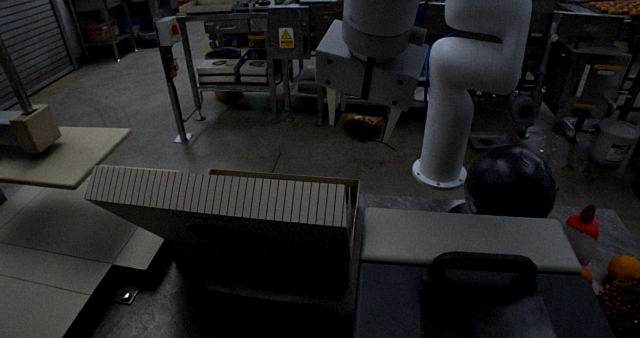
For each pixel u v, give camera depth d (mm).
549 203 530
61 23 4193
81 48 4691
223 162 2556
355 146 2659
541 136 2698
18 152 613
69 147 617
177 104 2684
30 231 663
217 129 2949
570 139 2634
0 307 519
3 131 572
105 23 4556
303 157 2568
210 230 483
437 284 341
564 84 2127
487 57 631
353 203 771
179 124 2765
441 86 690
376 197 791
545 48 2250
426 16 2326
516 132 2757
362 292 344
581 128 2566
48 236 651
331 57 409
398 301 333
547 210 535
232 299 592
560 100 2199
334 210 376
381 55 376
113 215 699
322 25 2479
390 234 404
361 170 2419
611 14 2256
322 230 397
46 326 493
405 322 315
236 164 2530
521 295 327
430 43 2424
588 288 326
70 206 725
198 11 2581
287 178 763
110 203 422
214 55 3360
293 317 562
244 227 436
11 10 3530
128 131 656
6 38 3512
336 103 510
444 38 681
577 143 2601
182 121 2759
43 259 603
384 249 386
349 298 587
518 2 584
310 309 573
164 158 2631
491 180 546
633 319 408
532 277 320
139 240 641
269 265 604
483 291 335
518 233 393
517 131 2769
